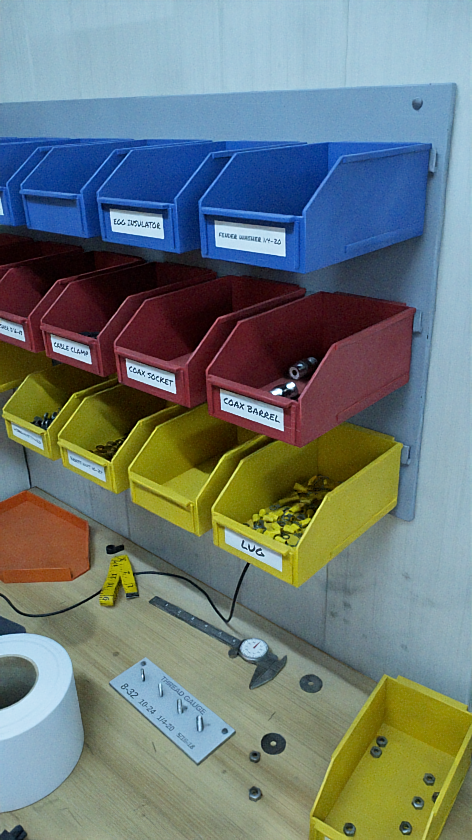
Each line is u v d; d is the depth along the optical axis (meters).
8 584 1.051
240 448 0.691
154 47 0.761
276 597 0.944
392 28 0.578
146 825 0.691
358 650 0.867
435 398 0.669
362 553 0.806
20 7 0.892
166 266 0.833
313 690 0.844
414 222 0.583
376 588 0.810
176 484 0.769
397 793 0.713
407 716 0.769
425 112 0.571
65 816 0.702
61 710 0.712
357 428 0.722
